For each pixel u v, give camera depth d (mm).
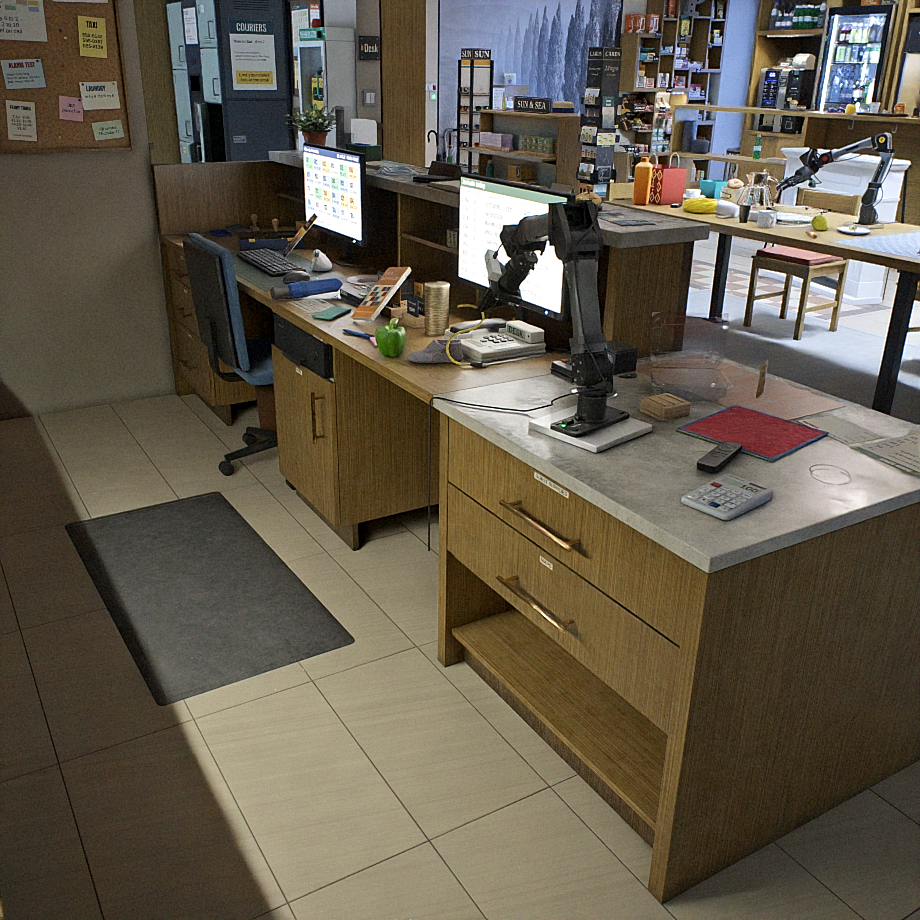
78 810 1967
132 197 4031
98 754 2126
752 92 9972
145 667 2429
